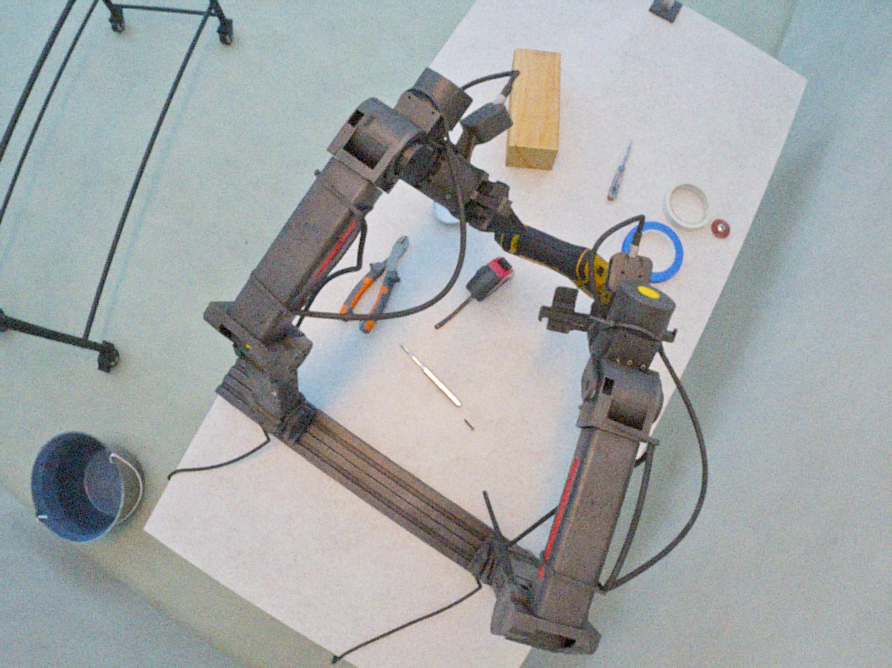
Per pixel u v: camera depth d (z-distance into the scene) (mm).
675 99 1140
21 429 1800
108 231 1898
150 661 1432
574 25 1162
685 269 1089
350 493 1029
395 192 1106
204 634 1716
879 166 888
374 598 1003
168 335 1849
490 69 1145
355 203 552
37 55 2006
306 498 1027
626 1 1174
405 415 1049
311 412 1002
